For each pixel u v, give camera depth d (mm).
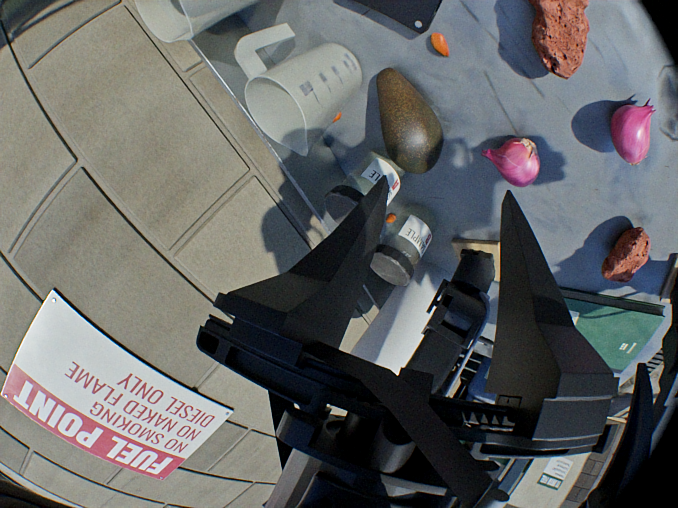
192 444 400
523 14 89
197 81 336
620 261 107
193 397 396
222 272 412
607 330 155
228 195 405
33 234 228
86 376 280
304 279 83
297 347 76
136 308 335
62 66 204
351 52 241
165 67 303
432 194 325
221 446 448
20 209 209
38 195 227
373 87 263
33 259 230
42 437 203
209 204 384
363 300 623
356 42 226
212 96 355
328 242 91
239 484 490
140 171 316
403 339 382
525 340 52
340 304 95
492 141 204
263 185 437
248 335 84
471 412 52
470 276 297
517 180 175
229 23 277
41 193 230
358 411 57
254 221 432
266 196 438
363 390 69
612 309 141
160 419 359
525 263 60
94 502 238
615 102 64
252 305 69
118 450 303
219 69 287
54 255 252
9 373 181
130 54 266
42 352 232
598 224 140
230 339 95
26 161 205
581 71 80
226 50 286
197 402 401
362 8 186
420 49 187
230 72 296
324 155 404
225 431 450
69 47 201
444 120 231
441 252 400
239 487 492
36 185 222
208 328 101
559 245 203
